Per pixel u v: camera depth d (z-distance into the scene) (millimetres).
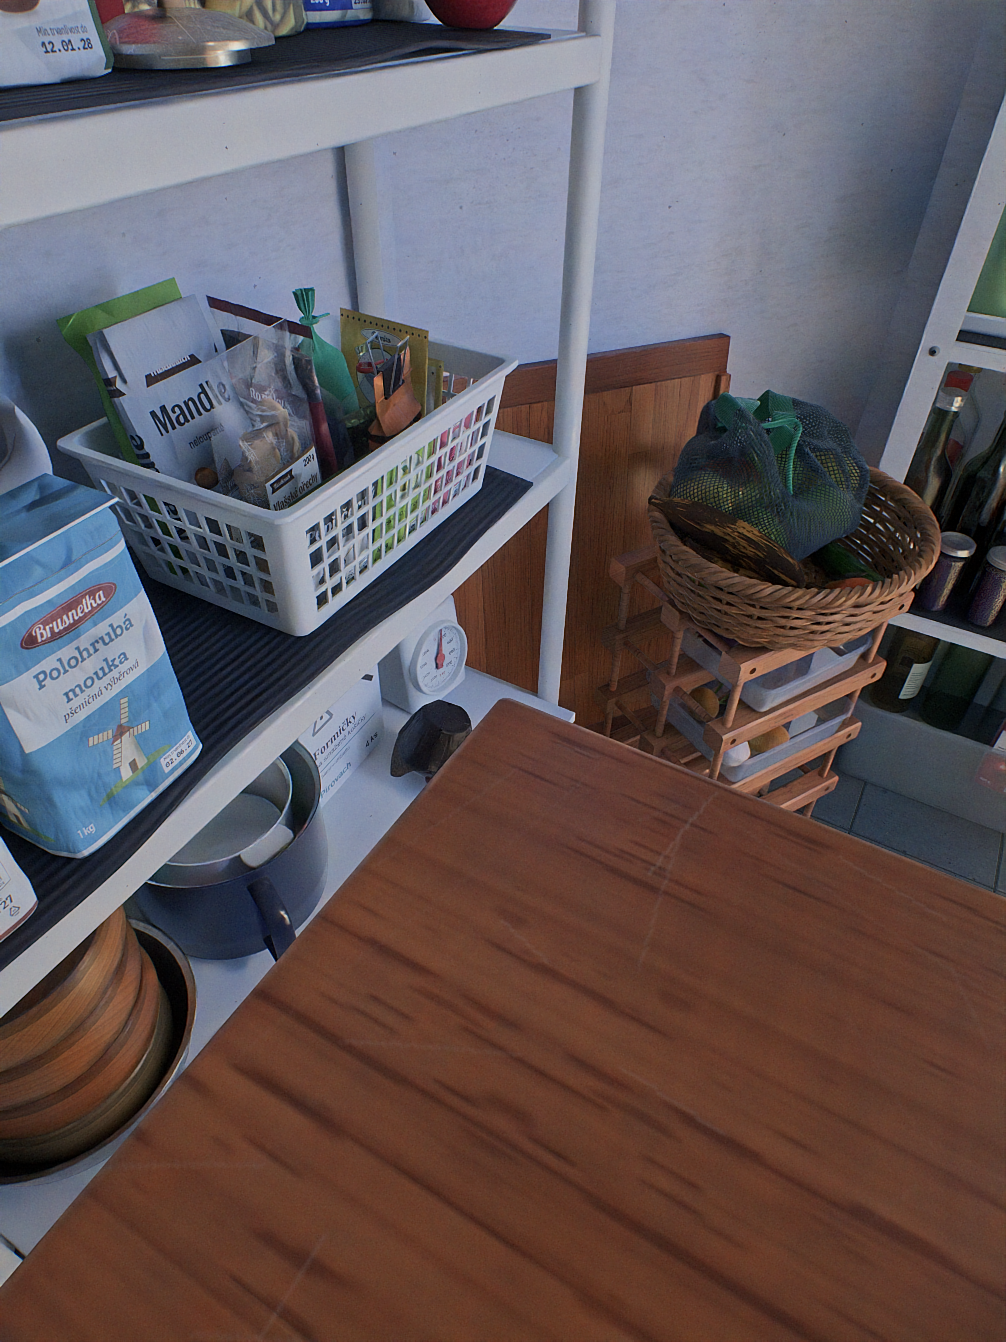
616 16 791
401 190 805
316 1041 70
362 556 581
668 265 973
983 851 1198
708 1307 57
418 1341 56
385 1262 59
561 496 806
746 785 991
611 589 1183
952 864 1180
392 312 866
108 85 320
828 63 906
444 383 924
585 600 1173
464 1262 59
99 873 423
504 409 970
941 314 875
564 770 94
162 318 528
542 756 95
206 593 581
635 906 81
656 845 86
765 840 87
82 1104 544
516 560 1089
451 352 676
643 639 1046
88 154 295
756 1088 68
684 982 75
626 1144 65
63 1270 58
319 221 734
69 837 415
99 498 379
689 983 75
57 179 289
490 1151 64
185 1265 59
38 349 553
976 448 1208
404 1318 57
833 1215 62
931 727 1386
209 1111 66
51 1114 534
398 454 561
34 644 360
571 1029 72
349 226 768
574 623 1187
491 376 628
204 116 329
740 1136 66
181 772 469
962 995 75
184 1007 659
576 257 666
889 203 1049
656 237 945
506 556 1079
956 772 1312
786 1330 57
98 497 380
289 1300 57
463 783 92
